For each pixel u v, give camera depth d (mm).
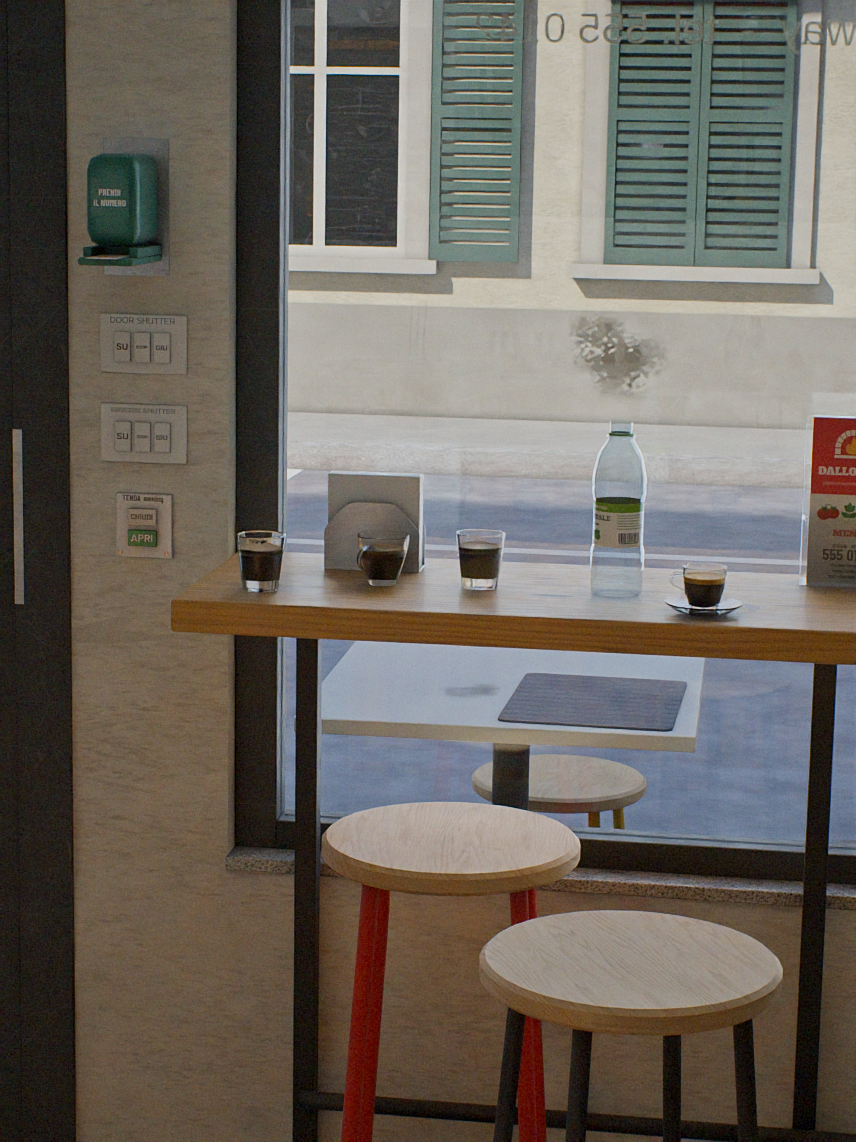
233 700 3307
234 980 3341
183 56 3128
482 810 3076
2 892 3372
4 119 3179
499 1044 3297
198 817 3308
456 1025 3302
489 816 3049
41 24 3137
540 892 3250
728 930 2625
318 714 3208
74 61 3152
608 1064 3277
